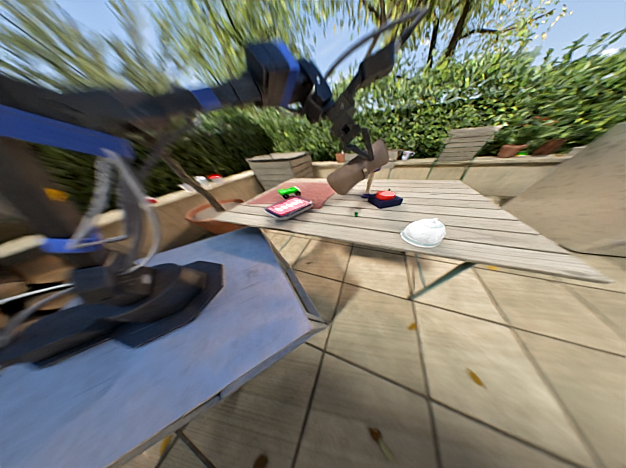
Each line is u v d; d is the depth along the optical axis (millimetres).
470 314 663
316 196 556
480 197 436
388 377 514
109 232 900
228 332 231
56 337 206
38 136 101
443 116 1566
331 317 700
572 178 904
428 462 379
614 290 698
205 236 1440
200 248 432
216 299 283
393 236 311
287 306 259
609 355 516
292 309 254
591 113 1259
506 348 554
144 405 171
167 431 298
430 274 859
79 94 102
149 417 163
